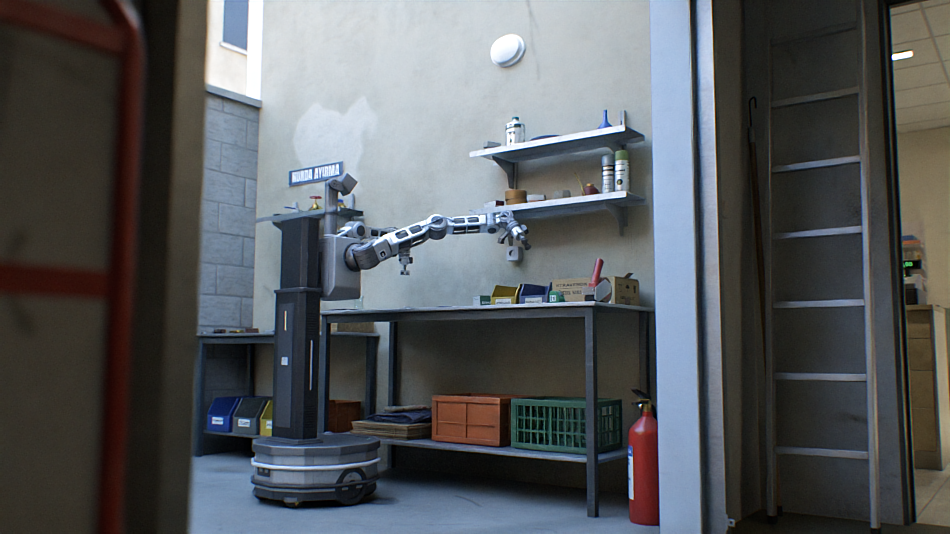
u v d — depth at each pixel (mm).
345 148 4933
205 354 4928
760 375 3360
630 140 3769
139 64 823
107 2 846
